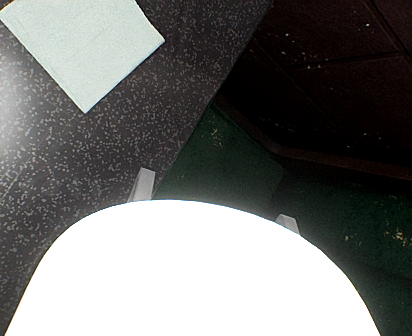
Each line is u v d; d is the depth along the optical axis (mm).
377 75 554
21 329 65
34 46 344
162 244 73
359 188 781
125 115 391
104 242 75
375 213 716
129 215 81
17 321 68
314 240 791
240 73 754
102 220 82
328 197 811
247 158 844
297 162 878
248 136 844
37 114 352
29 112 349
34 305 68
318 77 632
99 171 383
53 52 349
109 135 385
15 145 346
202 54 427
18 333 64
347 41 526
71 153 369
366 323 79
